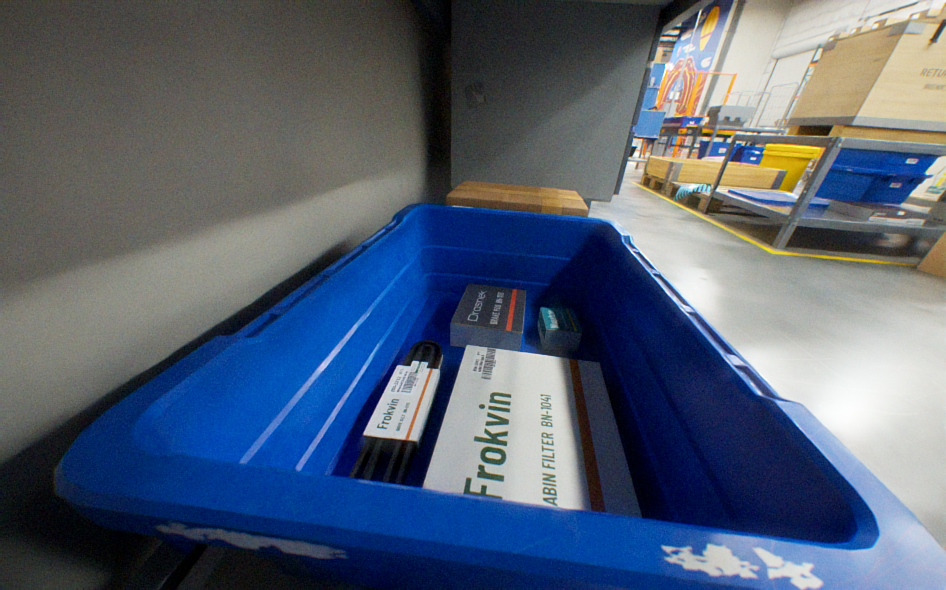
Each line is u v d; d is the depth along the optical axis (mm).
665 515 292
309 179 504
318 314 321
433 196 1280
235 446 231
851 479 164
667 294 363
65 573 254
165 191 298
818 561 130
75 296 243
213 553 279
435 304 667
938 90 1524
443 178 1422
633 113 932
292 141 458
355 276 392
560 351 552
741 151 5371
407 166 944
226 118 352
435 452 326
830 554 133
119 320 273
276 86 418
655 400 343
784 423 199
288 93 441
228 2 341
